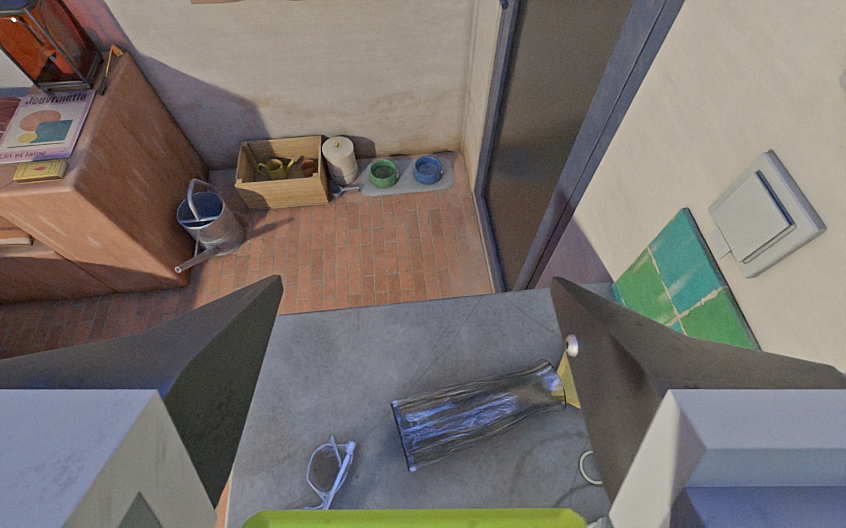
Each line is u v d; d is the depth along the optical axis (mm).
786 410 67
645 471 77
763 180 349
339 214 1775
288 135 1763
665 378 75
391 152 1916
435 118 1770
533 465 511
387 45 1460
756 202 351
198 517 81
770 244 348
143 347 82
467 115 1743
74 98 1240
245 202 1734
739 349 85
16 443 59
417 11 1369
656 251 509
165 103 1564
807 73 314
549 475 506
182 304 1569
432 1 1346
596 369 97
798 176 329
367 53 1478
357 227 1742
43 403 65
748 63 364
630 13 547
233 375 95
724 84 393
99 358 77
